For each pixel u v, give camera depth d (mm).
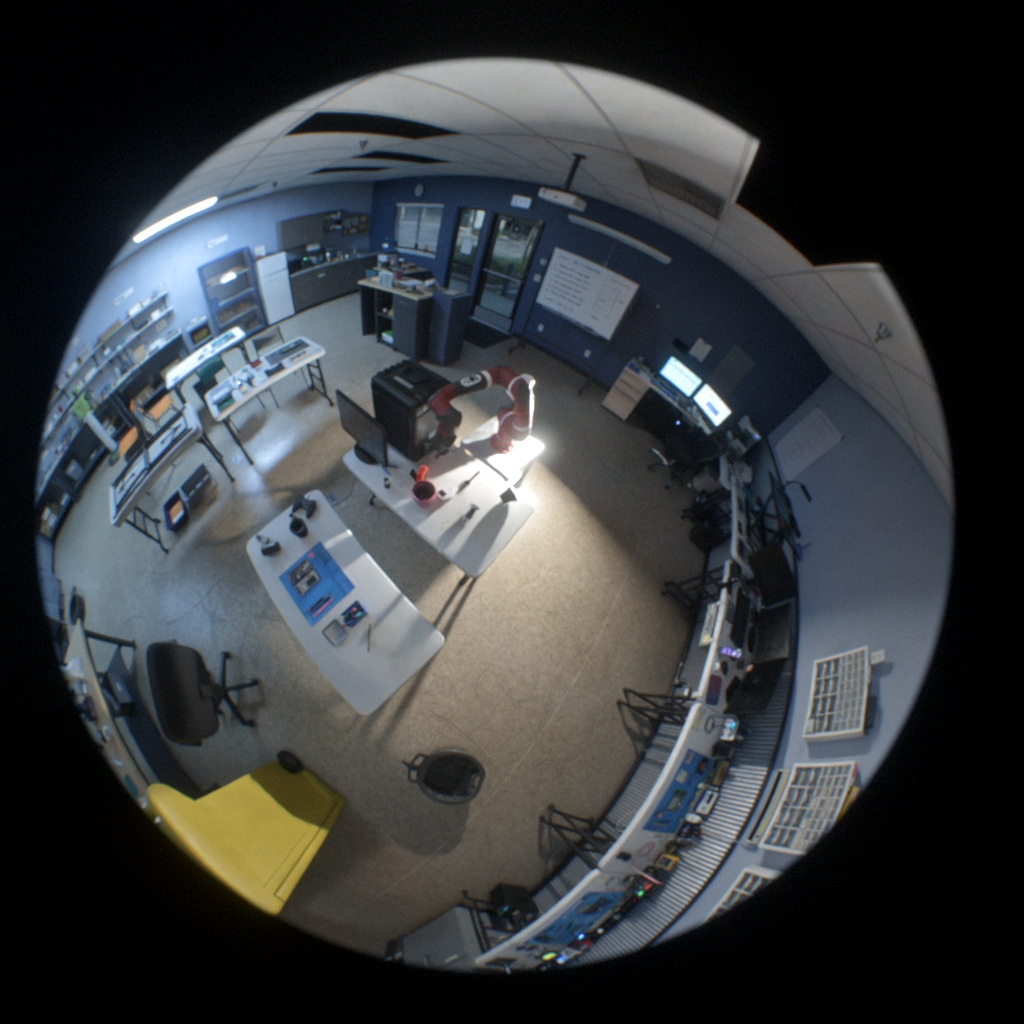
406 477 1619
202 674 743
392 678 1091
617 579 2332
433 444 1258
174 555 1345
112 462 1168
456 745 1430
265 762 931
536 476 2667
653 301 2449
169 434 1091
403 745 1349
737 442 2611
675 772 824
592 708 1730
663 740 1479
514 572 2151
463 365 3335
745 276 1329
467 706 1591
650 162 397
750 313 1684
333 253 3270
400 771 1239
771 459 2250
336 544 1326
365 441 1473
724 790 658
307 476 2098
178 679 521
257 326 2937
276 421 2280
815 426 1520
